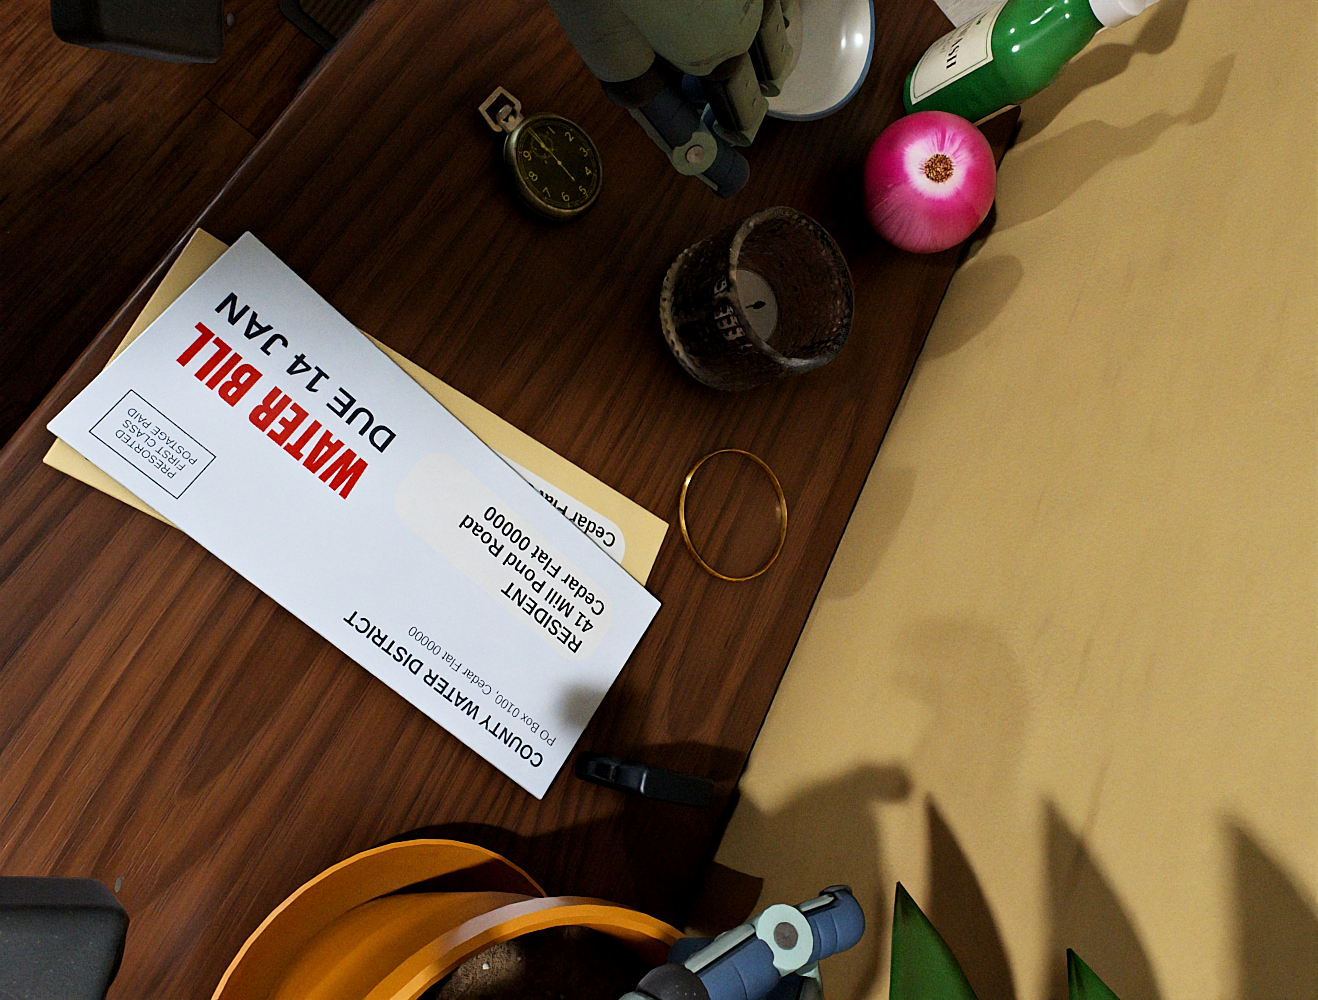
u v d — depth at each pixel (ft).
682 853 1.568
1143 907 1.060
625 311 1.622
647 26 0.834
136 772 1.182
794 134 1.866
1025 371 1.738
